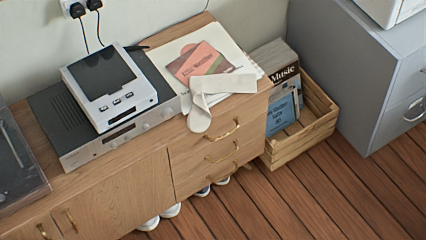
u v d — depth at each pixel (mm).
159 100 1971
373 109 2470
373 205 2594
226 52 2217
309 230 2525
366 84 2428
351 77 2503
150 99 1918
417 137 2803
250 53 2702
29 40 1963
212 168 2343
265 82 2145
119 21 2150
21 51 1976
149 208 2265
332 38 2491
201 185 2390
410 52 2191
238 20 2569
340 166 2710
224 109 2075
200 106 2055
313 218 2557
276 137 2789
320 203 2600
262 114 2275
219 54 2205
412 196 2620
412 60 2249
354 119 2643
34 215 1834
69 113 1939
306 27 2634
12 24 1877
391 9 2157
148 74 2036
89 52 2169
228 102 2093
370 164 2716
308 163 2719
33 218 1832
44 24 1954
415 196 2620
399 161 2726
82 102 1880
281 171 2695
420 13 2310
